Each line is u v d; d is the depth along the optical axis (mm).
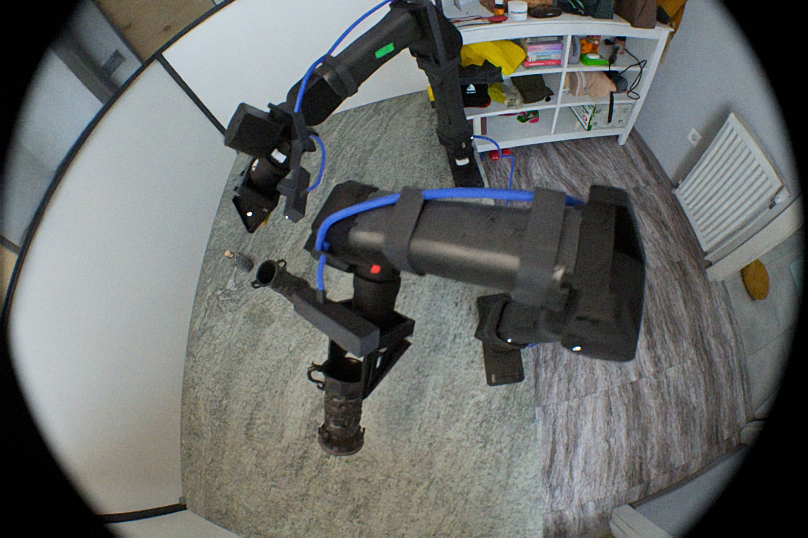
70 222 387
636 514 540
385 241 206
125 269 545
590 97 1186
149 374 548
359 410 341
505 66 1027
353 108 1000
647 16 636
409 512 404
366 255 236
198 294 787
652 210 1190
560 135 1392
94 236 457
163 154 702
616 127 1309
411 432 483
